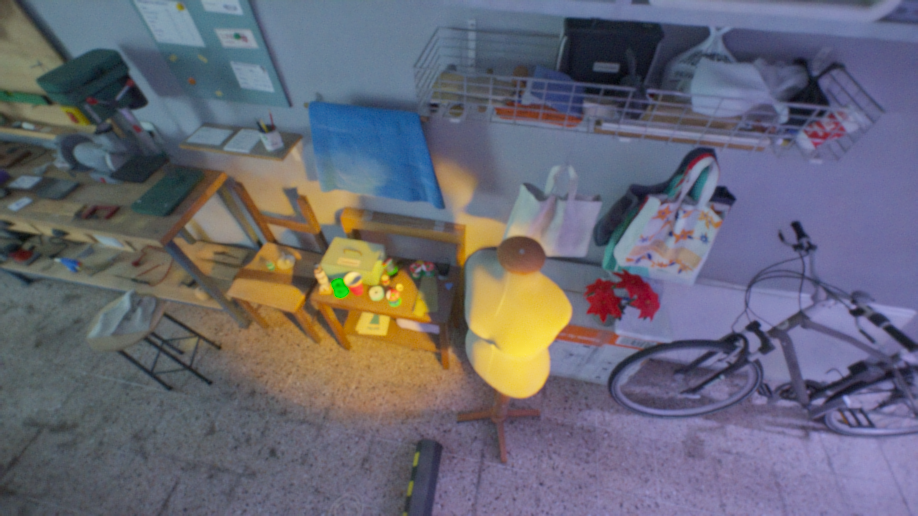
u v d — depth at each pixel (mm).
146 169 1692
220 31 1381
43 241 2574
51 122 1930
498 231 1950
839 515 1795
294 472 1900
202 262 2441
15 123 1940
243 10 1305
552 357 2033
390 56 1342
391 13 1230
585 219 1354
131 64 1589
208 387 2169
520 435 2013
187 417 2065
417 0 756
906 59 1058
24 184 1898
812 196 1443
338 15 1268
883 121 1192
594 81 1147
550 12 727
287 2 1268
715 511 1803
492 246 2053
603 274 1912
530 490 1854
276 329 2405
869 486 1871
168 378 2202
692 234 1336
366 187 1726
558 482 1876
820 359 2047
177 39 1441
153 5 1355
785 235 1611
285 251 2233
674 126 1053
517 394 1386
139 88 1588
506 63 1282
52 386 2169
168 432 2016
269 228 2217
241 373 2222
